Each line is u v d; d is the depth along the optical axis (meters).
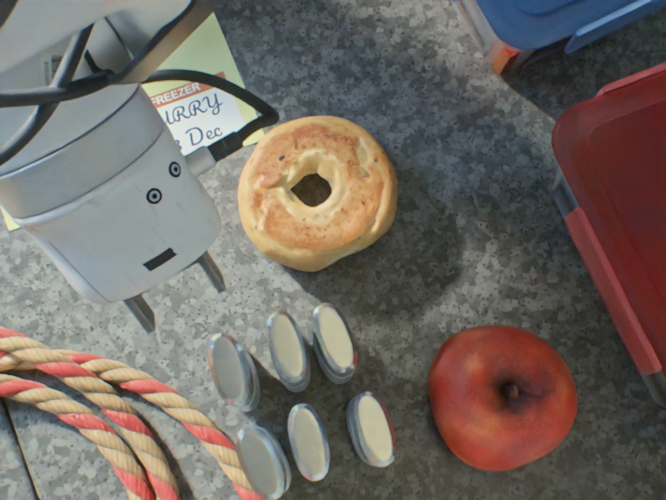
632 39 0.519
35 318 0.477
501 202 0.496
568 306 0.484
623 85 0.439
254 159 0.471
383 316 0.481
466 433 0.416
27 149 0.338
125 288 0.385
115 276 0.381
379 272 0.486
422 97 0.509
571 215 0.431
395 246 0.489
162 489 0.448
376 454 0.395
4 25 0.243
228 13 0.518
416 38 0.517
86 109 0.341
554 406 0.413
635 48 0.518
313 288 0.483
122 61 0.348
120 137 0.351
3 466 0.460
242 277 0.484
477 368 0.416
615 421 0.471
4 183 0.350
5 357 0.461
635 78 0.438
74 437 0.464
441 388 0.427
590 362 0.478
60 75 0.324
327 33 0.516
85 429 0.455
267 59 0.512
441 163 0.500
